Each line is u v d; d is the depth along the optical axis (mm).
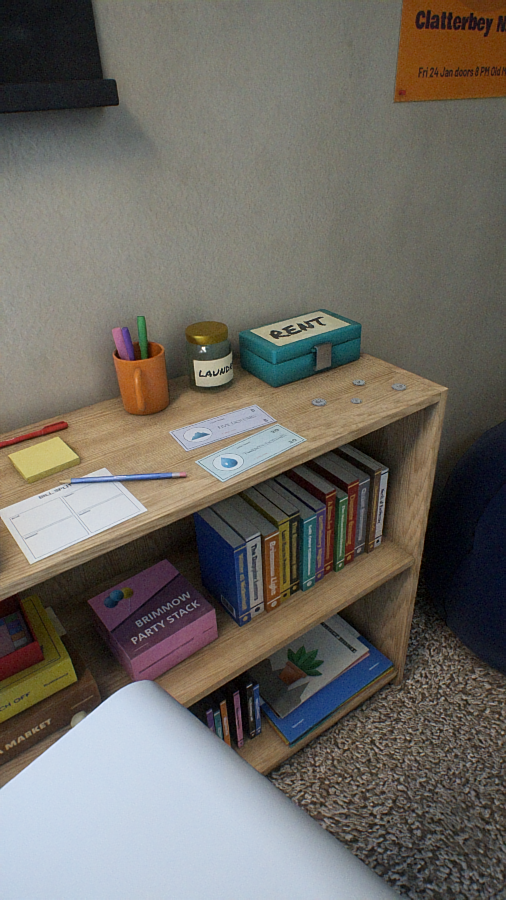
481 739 1278
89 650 1012
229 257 1011
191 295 999
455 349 1533
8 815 355
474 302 1493
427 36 1055
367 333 1304
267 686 1311
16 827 349
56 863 332
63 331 895
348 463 1124
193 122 875
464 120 1200
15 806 360
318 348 995
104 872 327
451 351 1526
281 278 1097
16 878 327
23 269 823
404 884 1056
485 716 1323
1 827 350
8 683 819
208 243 976
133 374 893
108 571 1148
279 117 954
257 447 839
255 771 391
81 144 798
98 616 975
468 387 1651
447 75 1121
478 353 1606
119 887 321
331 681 1324
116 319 937
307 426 886
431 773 1221
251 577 1005
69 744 392
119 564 1157
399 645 1325
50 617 995
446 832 1125
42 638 884
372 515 1134
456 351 1539
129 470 805
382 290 1273
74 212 830
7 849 340
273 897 314
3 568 650
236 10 842
